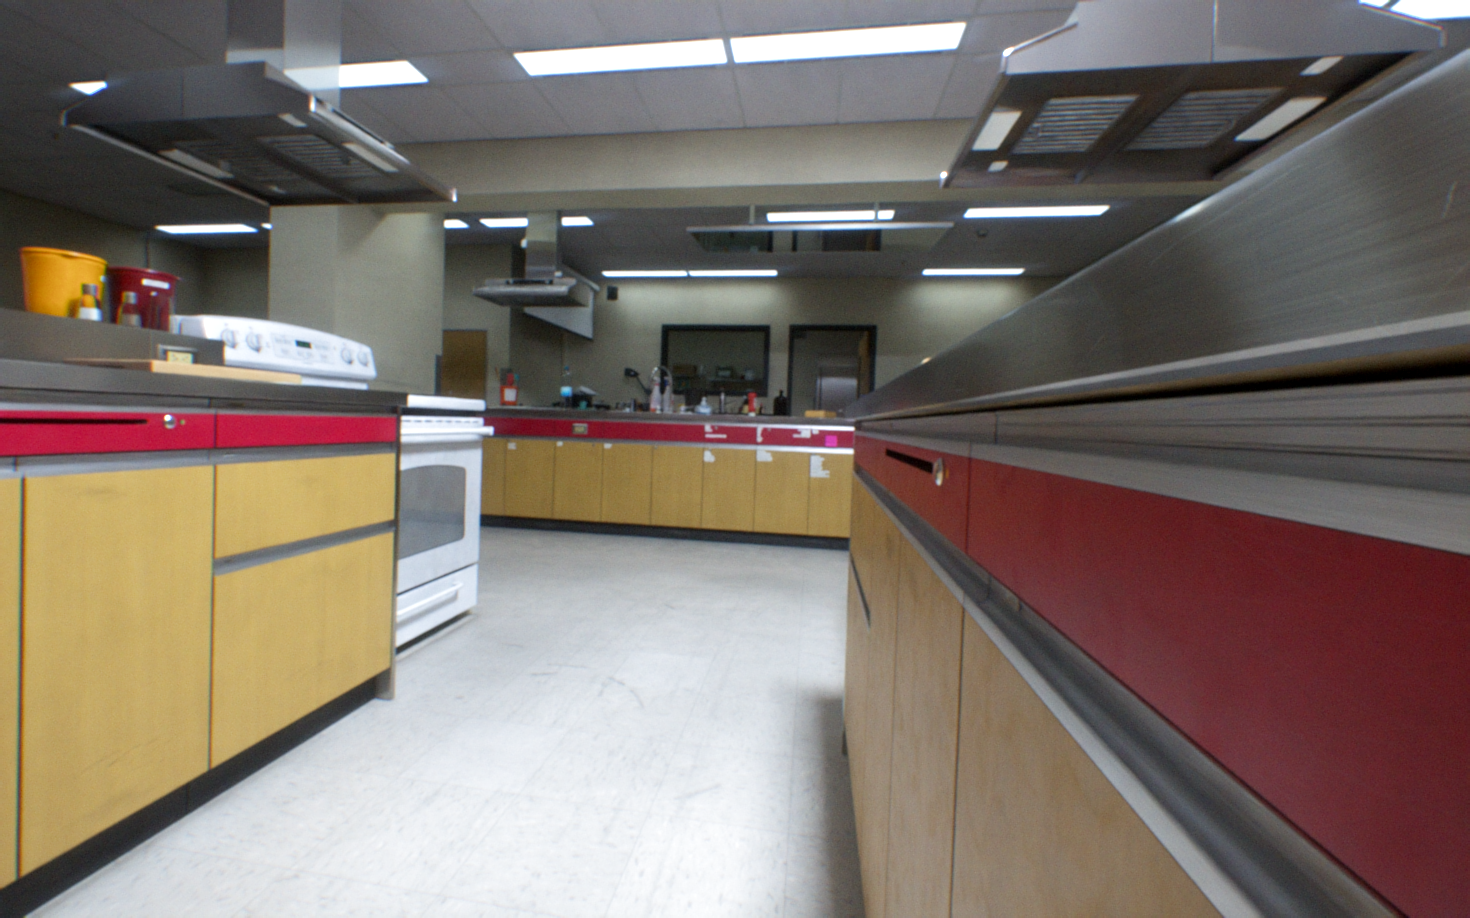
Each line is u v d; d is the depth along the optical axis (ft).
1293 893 0.516
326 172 8.052
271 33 7.161
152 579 3.785
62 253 5.236
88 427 3.420
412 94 12.098
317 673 5.099
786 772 5.023
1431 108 0.296
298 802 4.425
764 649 7.750
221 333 6.569
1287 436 0.544
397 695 6.146
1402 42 4.620
